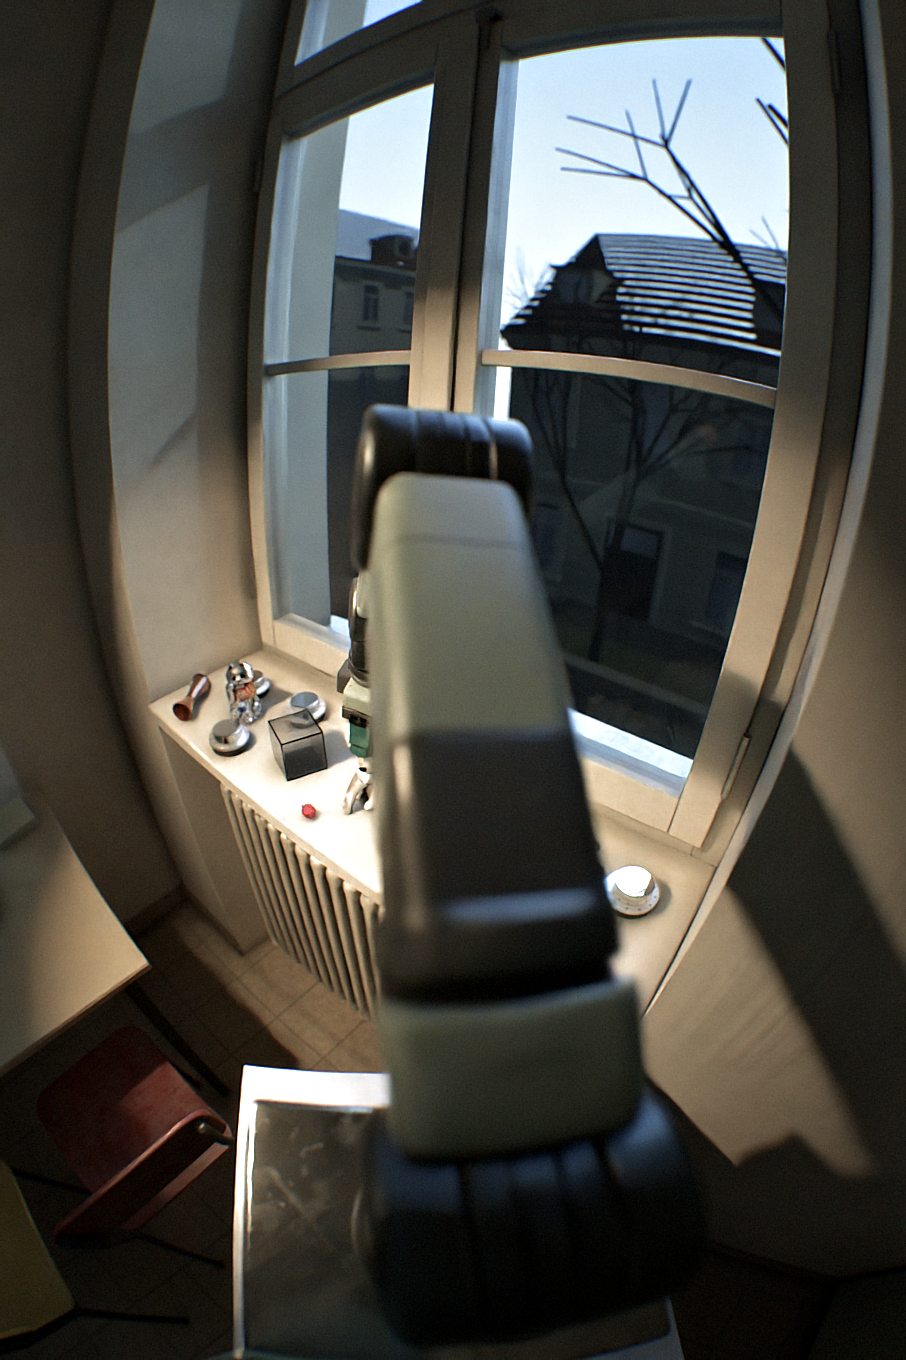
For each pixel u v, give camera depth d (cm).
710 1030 49.0
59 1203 67.8
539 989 15.3
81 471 91.9
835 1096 41.7
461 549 24.2
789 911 38.3
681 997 49.5
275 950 162.3
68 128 44.8
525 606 23.3
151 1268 62.6
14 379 73.0
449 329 63.7
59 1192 70.6
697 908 72.2
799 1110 45.7
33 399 79.5
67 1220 31.6
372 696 24.1
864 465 28.0
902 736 28.3
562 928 16.0
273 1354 12.4
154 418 82.6
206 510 102.0
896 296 17.7
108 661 121.0
